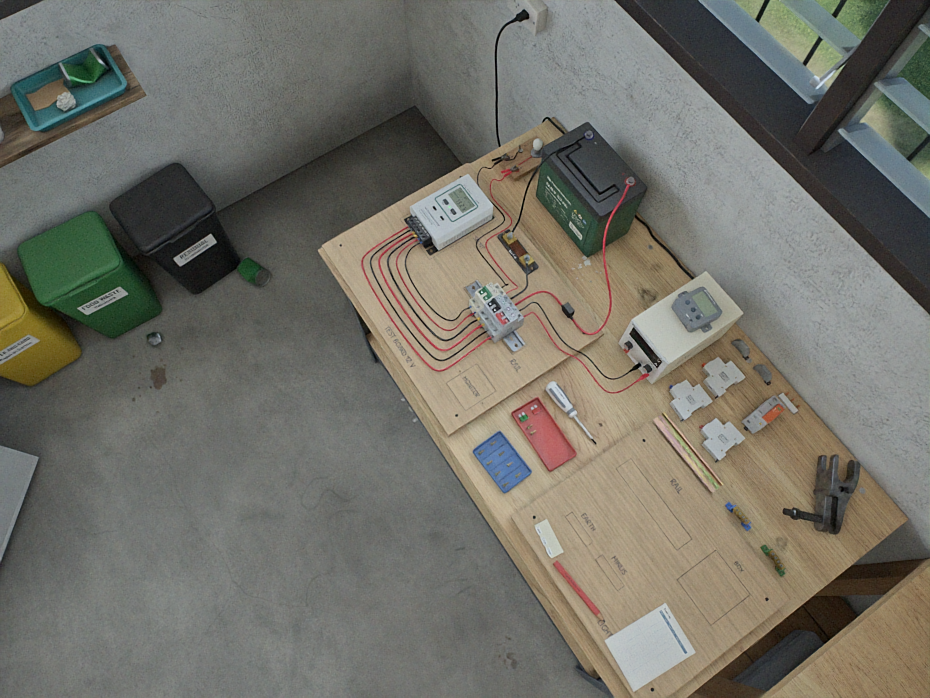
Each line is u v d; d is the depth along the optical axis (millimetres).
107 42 1870
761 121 1232
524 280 1651
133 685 2080
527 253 1655
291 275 2576
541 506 1457
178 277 2387
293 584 2178
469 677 2073
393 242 1694
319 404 2392
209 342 2483
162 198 2217
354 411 2381
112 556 2218
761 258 1433
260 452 2334
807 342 1452
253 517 2256
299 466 2314
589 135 1590
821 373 1467
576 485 1472
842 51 1039
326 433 2354
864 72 1020
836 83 1072
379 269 1668
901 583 1351
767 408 1508
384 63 2552
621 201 1527
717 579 1399
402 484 2287
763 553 1449
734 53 1290
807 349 1465
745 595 1387
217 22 2014
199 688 2074
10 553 2226
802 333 1450
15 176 2040
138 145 2208
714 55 1289
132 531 2245
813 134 1165
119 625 2142
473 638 2113
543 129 1853
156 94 2092
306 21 2194
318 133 2654
